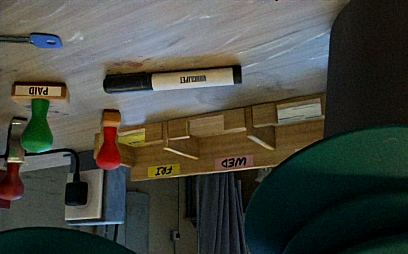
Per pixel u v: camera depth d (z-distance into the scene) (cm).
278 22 31.0
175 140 56.0
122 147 64.7
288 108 49.1
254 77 41.3
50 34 31.9
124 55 35.9
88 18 29.9
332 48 30.2
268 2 28.4
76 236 5.6
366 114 24.6
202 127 56.8
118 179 71.3
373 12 25.7
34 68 38.2
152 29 31.6
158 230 368.2
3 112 50.6
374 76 24.6
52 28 31.2
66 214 70.9
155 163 65.1
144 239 341.8
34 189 266.2
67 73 39.4
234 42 34.0
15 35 32.1
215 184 203.4
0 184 50.7
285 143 55.8
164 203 382.0
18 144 51.5
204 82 38.3
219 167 59.6
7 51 34.7
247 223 5.5
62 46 34.1
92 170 69.9
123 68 38.6
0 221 241.9
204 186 205.9
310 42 34.3
